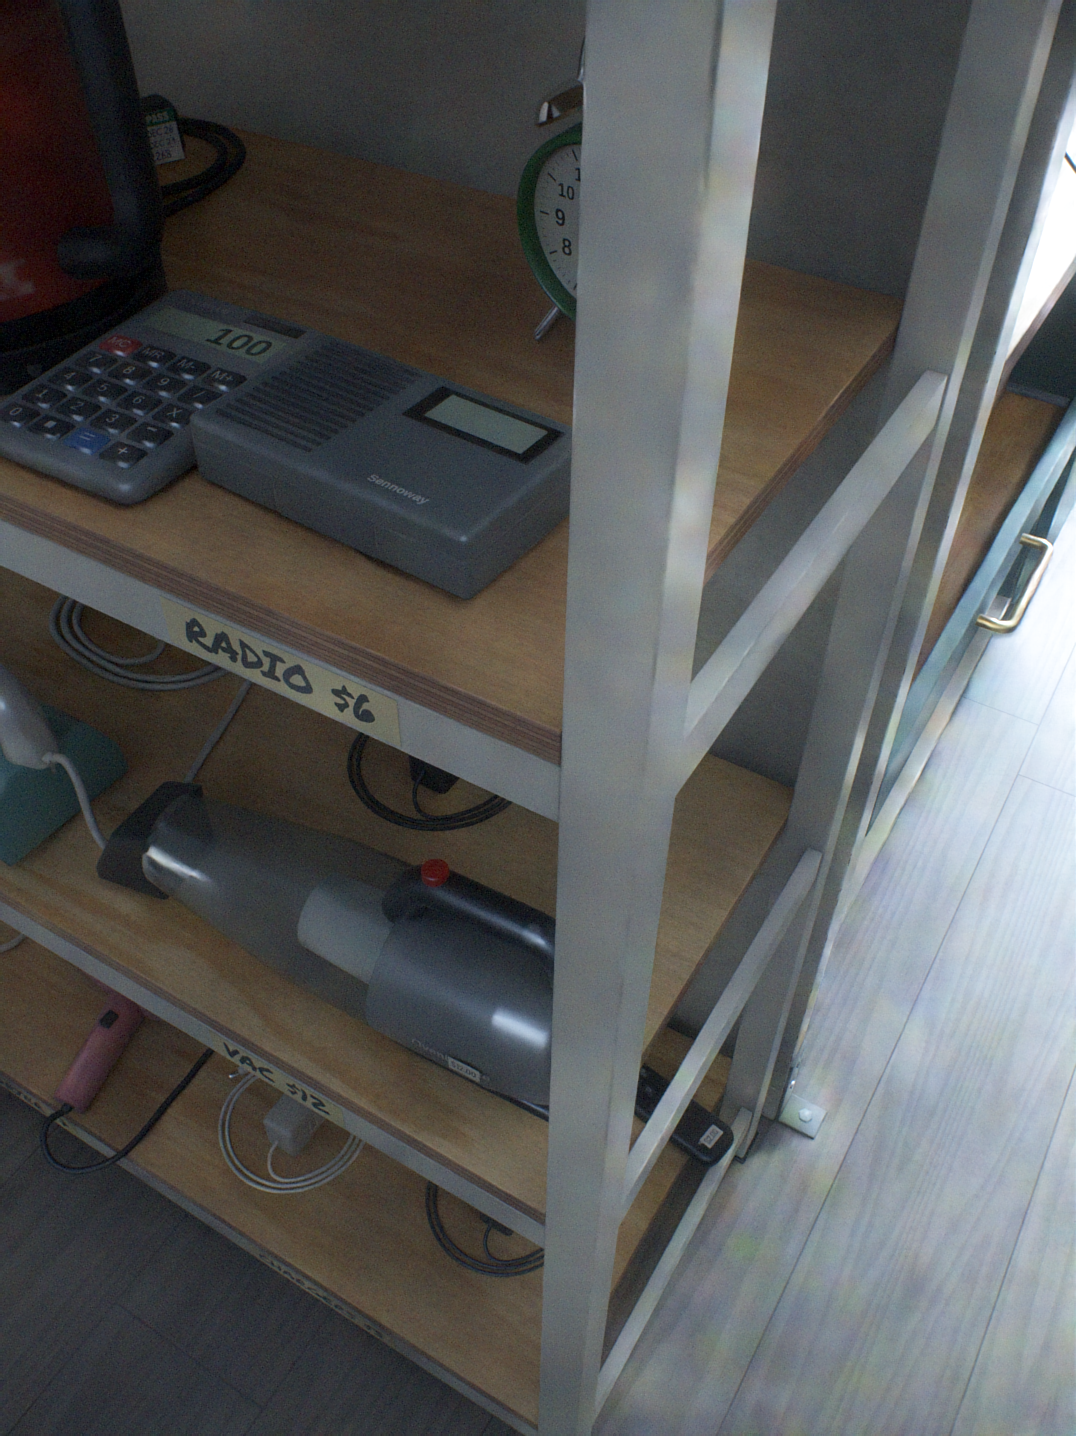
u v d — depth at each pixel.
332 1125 1.204
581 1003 0.561
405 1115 0.781
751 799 0.967
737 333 0.664
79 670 1.063
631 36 0.284
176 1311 1.196
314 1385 1.151
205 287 0.696
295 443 0.518
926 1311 1.201
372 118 0.833
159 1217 1.260
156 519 0.544
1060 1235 1.253
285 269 0.712
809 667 0.927
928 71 0.640
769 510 0.860
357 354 0.571
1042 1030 1.419
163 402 0.579
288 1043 0.816
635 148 0.301
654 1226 1.259
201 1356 1.167
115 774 0.953
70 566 0.566
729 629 0.946
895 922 1.523
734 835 0.942
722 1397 1.146
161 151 0.809
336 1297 1.101
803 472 0.827
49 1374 1.154
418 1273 1.106
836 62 0.660
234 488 0.546
